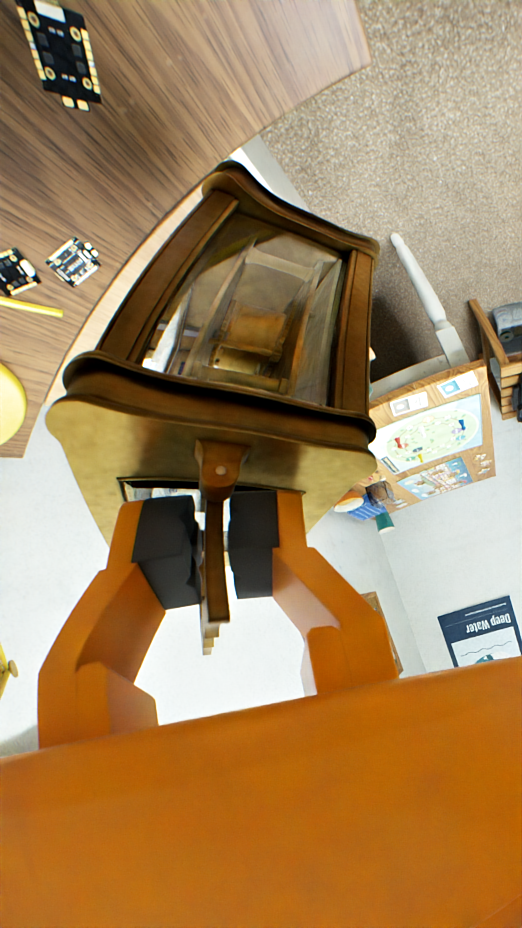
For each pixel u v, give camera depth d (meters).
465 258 0.480
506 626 1.656
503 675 0.052
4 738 0.127
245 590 0.055
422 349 0.987
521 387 0.916
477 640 1.708
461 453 0.954
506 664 0.054
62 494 0.203
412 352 0.993
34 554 0.175
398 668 1.416
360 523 1.366
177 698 0.427
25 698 0.167
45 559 0.195
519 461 1.355
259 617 0.670
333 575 0.050
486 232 0.363
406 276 0.533
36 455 0.135
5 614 0.138
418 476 1.058
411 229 0.328
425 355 1.036
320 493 0.061
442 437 0.790
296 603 0.054
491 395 1.246
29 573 0.171
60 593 0.227
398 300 0.648
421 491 1.247
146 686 0.371
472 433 0.810
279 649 0.720
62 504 0.207
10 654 0.147
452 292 0.652
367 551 1.383
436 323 0.472
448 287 0.622
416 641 1.768
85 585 0.270
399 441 0.721
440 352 1.036
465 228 0.344
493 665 0.053
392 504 1.313
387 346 0.908
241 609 0.616
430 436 0.764
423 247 0.410
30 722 0.170
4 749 0.125
